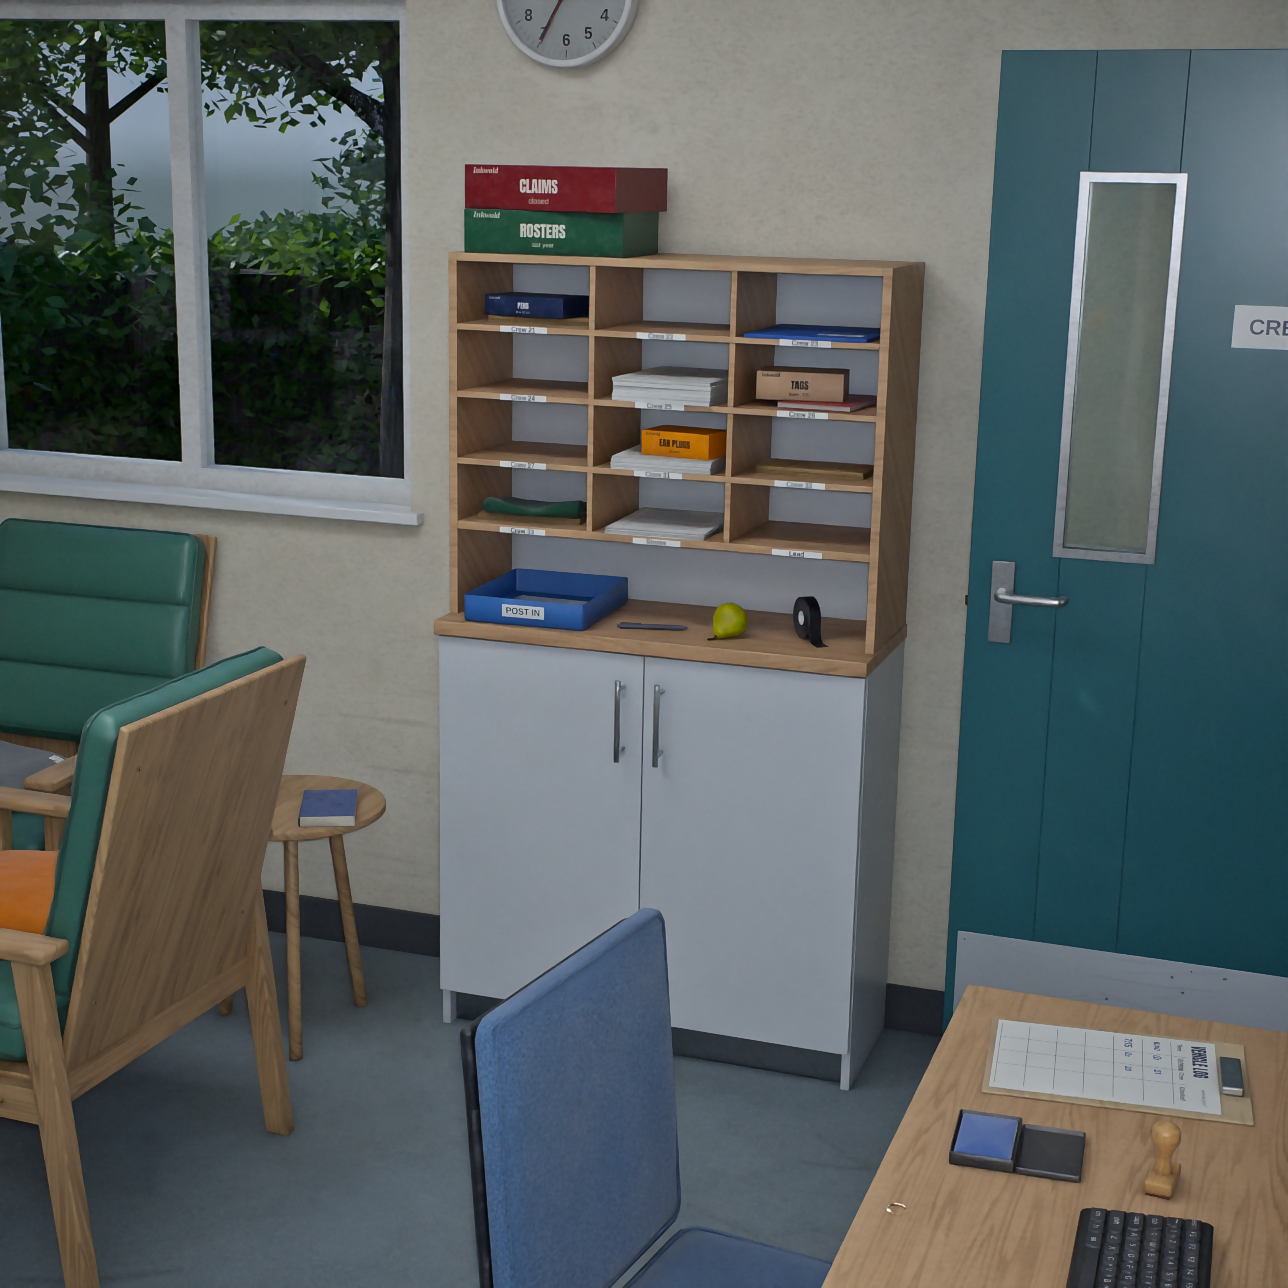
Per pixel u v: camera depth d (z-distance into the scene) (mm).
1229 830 3825
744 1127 3914
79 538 4649
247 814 3563
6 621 4704
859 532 4091
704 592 4296
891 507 3922
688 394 3903
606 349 4019
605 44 4069
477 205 3989
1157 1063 2511
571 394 4046
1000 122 3679
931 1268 2044
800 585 4222
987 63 3878
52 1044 3211
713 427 4209
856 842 3933
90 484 4761
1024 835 3960
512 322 4075
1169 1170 2209
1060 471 3778
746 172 4078
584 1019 2376
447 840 4235
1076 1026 2617
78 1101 3971
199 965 3596
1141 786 3862
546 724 4099
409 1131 3872
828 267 3763
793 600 4234
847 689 3869
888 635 4016
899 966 4348
